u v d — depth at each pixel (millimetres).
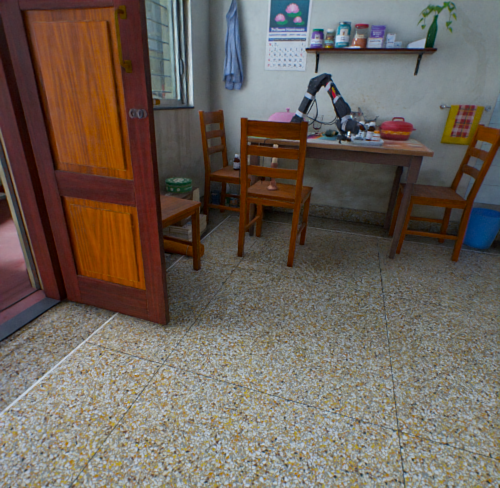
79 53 1133
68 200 1431
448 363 1402
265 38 2645
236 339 1486
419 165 2023
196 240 1955
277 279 1992
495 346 1514
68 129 1274
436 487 945
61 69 1180
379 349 1464
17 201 1574
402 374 1334
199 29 2585
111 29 1071
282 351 1428
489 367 1390
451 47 2319
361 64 2520
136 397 1183
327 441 1060
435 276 2107
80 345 1412
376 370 1349
